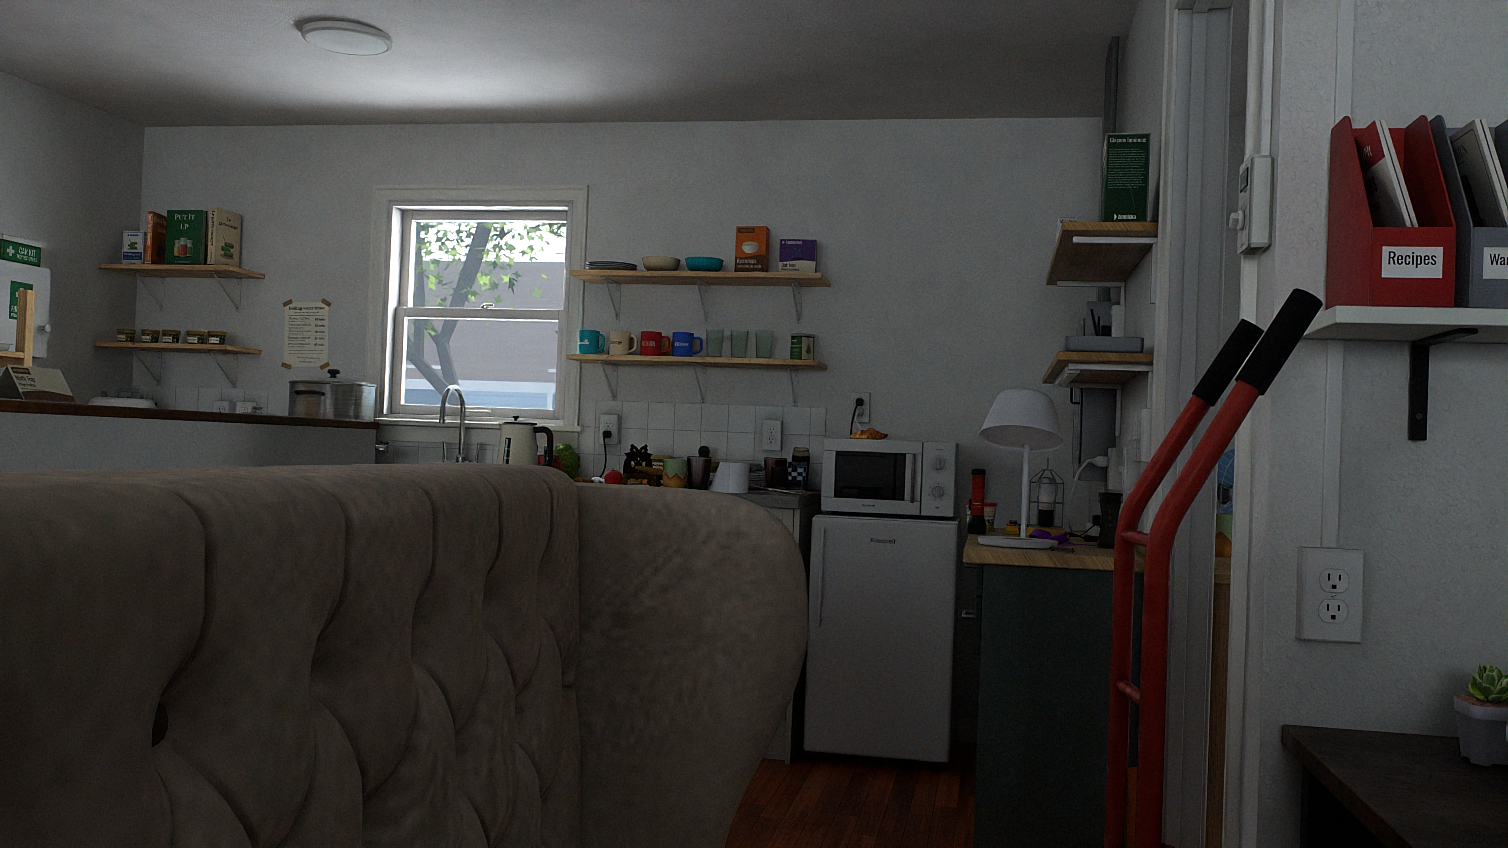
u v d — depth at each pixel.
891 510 4.375
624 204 5.042
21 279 4.632
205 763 0.558
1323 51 1.637
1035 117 4.743
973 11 3.641
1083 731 2.772
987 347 4.762
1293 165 1.641
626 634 1.205
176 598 0.515
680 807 1.198
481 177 5.158
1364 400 1.618
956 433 4.776
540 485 1.072
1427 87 1.613
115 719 0.473
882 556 4.278
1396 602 1.605
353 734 0.696
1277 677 1.629
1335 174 1.589
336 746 0.676
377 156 5.247
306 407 4.793
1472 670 1.586
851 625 4.292
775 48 4.048
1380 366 1.615
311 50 4.264
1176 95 2.672
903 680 4.255
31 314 4.424
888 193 4.846
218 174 5.381
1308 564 1.593
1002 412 2.950
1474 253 1.410
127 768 0.481
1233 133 4.617
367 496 0.717
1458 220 1.451
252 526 0.579
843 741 4.287
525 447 4.568
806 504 4.441
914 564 4.257
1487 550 1.586
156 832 0.501
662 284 4.999
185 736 0.556
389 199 5.223
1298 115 1.641
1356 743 1.522
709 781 1.197
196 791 0.546
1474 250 1.410
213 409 5.349
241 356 5.340
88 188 5.130
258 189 5.345
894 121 4.849
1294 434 1.632
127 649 0.482
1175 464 2.654
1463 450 1.594
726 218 4.963
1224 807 1.748
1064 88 4.359
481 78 4.516
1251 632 1.706
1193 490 1.218
